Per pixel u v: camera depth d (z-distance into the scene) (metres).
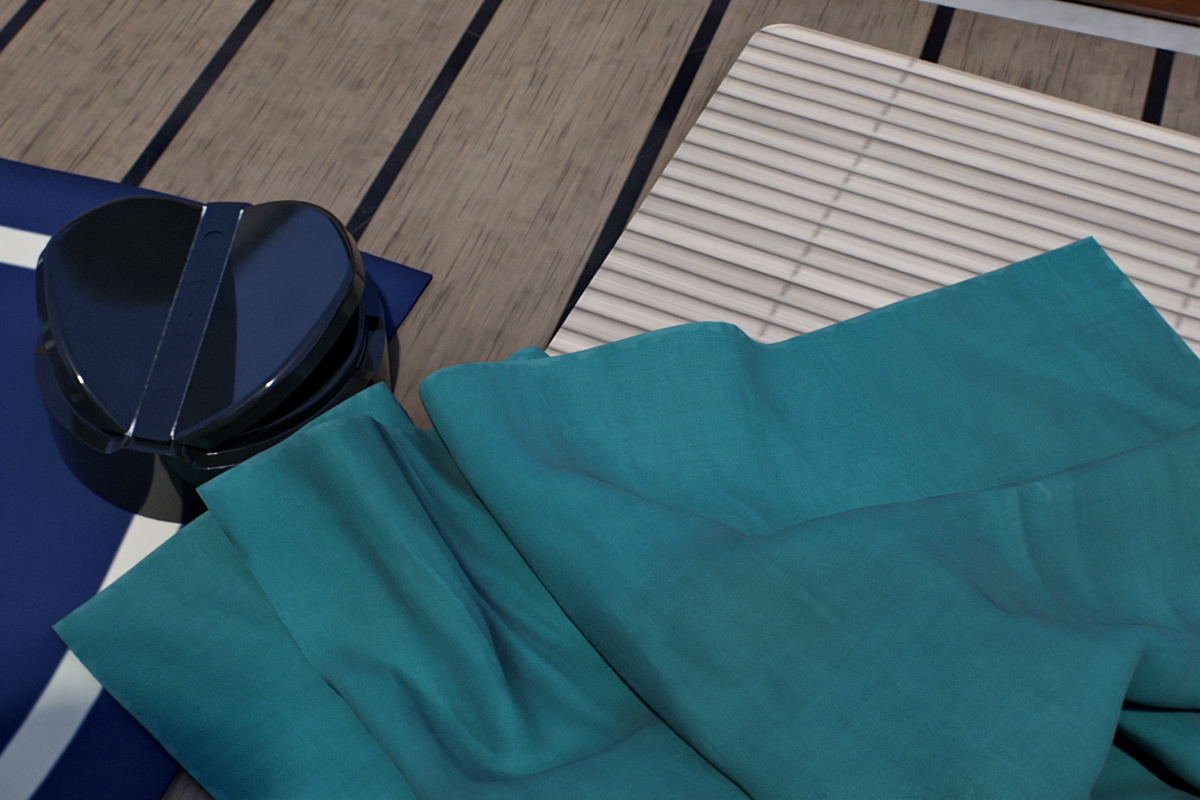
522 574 0.330
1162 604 0.314
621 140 0.415
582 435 0.342
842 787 0.268
